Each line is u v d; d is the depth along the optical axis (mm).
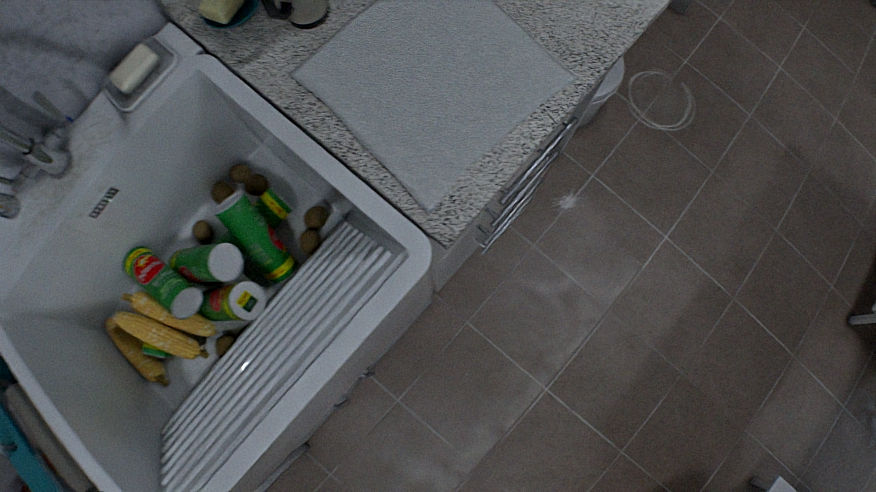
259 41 700
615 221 1569
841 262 1538
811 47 1706
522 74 679
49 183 664
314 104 678
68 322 813
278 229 965
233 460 590
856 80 1681
